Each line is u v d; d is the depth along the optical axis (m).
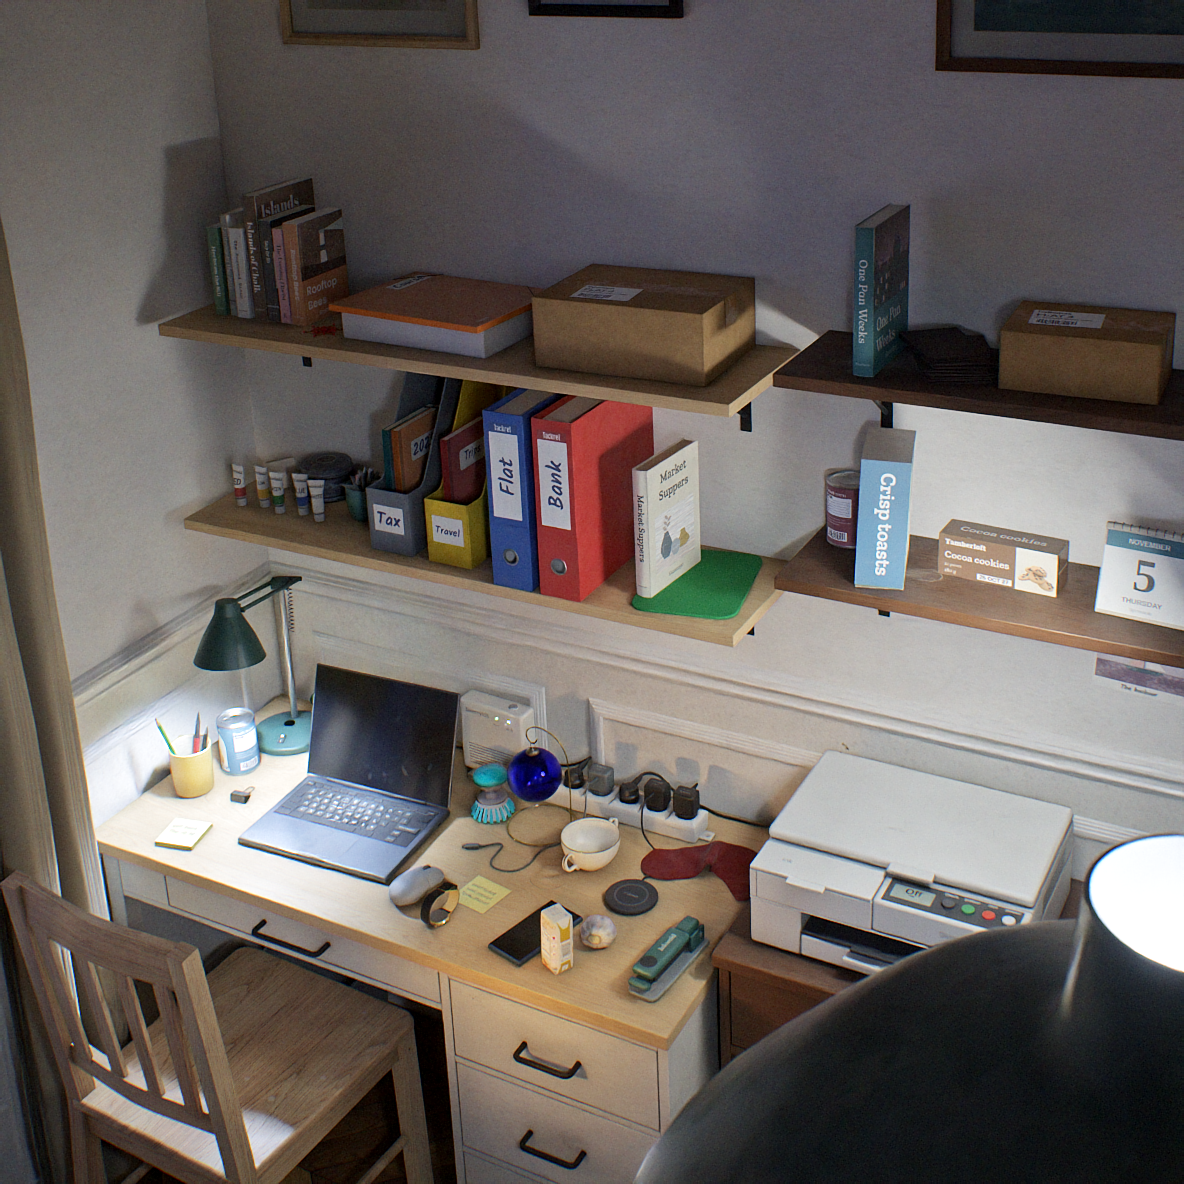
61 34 2.759
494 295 2.816
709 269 2.704
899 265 2.447
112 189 2.902
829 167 2.548
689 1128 0.582
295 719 3.308
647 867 2.830
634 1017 2.480
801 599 2.805
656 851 2.867
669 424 2.831
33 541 2.651
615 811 2.961
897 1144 0.484
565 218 2.811
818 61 2.505
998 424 2.537
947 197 2.469
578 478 2.620
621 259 2.780
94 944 2.488
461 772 3.147
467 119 2.849
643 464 2.639
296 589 3.383
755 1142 0.523
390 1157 2.924
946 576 2.511
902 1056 0.516
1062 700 2.622
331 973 3.504
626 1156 2.581
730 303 2.560
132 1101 2.635
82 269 2.861
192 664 3.237
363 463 3.204
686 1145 0.570
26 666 2.703
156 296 3.031
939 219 2.486
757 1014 2.537
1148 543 2.339
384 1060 2.873
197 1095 2.537
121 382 2.976
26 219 2.738
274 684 3.477
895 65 2.448
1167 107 2.277
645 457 2.832
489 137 2.838
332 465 3.123
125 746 3.086
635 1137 2.559
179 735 3.218
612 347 2.555
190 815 3.046
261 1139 2.651
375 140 2.959
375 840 2.923
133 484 3.033
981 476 2.576
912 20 2.416
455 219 2.924
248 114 3.085
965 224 2.468
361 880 2.834
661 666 2.982
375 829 2.955
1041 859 2.454
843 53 2.482
